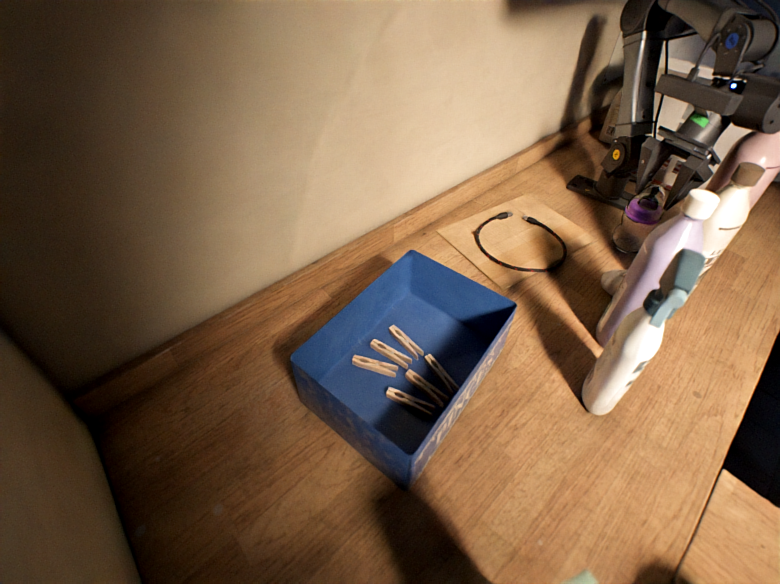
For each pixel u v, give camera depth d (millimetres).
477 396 569
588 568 421
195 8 395
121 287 486
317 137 575
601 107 1270
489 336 638
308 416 543
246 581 409
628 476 491
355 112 600
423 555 428
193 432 524
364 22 533
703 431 534
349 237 737
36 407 395
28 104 345
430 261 636
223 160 495
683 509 464
